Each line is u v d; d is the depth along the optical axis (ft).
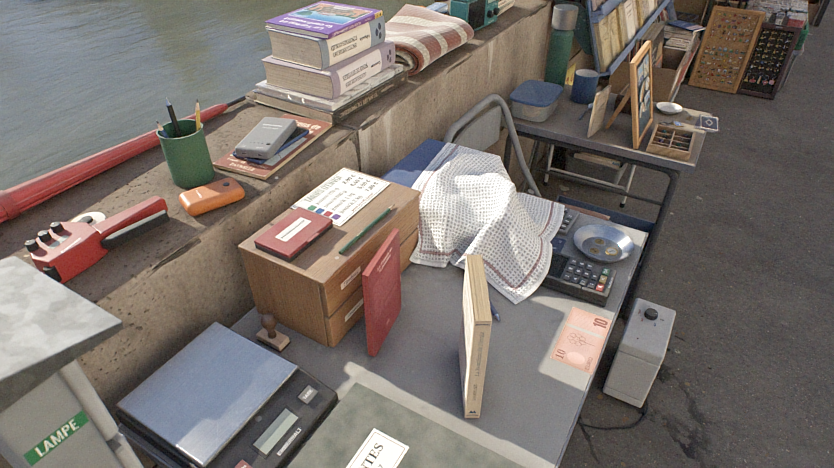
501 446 2.296
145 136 3.380
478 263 2.272
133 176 3.178
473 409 2.363
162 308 2.649
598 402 5.272
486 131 5.113
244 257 2.675
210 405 2.290
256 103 4.039
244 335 2.802
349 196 2.967
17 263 1.103
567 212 3.632
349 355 2.696
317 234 2.615
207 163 3.074
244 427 2.253
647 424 5.073
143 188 3.071
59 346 0.894
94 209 2.902
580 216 3.664
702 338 5.934
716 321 6.139
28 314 0.959
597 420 5.110
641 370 4.906
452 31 4.724
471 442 2.241
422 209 3.247
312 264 2.512
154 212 2.754
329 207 2.881
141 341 2.596
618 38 7.175
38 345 0.890
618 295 3.042
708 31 11.278
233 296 3.093
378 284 2.486
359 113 3.878
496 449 2.285
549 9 6.549
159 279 2.588
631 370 4.970
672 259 7.030
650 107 5.344
